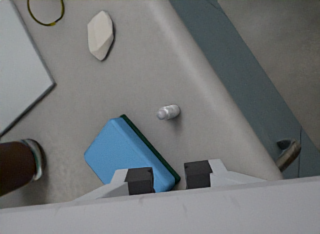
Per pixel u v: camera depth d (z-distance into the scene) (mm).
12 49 389
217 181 105
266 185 72
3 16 390
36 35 381
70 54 362
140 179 111
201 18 574
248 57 834
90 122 361
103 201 74
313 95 1051
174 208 66
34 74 378
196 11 573
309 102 1058
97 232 60
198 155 309
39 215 70
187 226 59
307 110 1064
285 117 752
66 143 380
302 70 1056
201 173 109
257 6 1094
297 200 63
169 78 313
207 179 109
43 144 396
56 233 62
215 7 871
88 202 75
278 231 54
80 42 354
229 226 57
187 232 57
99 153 323
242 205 64
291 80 1074
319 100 1045
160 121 323
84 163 371
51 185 398
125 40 330
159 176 299
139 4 318
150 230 59
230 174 104
